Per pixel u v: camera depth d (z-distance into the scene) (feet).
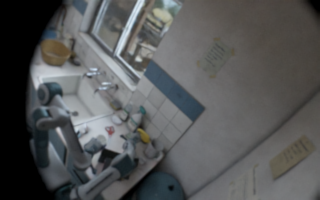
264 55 2.711
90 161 1.962
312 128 1.859
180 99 3.660
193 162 3.934
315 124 1.856
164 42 3.533
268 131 2.974
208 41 3.098
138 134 3.650
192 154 3.891
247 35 2.757
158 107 4.001
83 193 1.646
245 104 3.061
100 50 4.833
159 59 3.693
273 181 1.782
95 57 4.687
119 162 1.935
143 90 4.092
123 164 1.957
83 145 2.934
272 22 2.517
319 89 2.414
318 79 2.389
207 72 3.245
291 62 2.536
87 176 2.624
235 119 3.217
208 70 3.228
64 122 1.423
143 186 3.387
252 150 3.174
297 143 1.929
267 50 2.669
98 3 4.684
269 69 2.728
